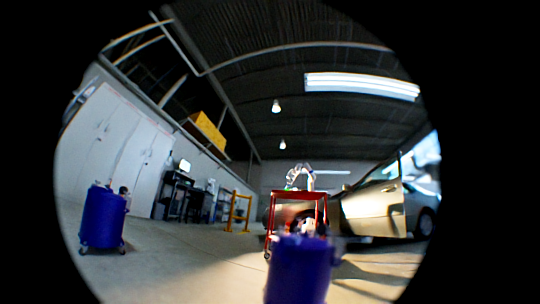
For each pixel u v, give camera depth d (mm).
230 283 571
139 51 2392
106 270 250
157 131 1883
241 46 2855
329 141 7087
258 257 1146
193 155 3441
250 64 3576
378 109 3459
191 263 724
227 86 4692
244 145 9674
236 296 447
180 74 3989
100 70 721
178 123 2767
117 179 1240
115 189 1205
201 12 1573
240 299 425
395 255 642
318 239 431
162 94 5001
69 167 552
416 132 2984
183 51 2932
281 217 1990
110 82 987
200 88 4854
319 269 302
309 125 6255
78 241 257
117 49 1834
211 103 5821
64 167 487
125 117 1245
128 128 1335
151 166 1836
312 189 1444
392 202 724
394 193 720
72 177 594
